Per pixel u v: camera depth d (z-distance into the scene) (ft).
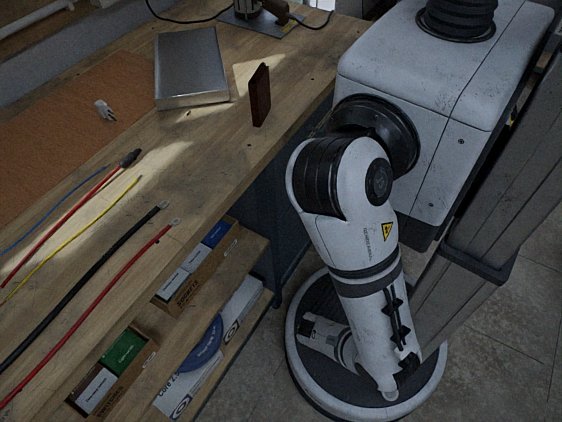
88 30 3.319
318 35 3.461
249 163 2.448
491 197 1.612
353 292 1.432
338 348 2.204
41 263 1.982
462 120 1.175
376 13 9.951
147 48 3.347
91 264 1.995
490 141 1.286
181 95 2.667
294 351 3.760
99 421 2.550
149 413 3.678
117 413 2.630
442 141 1.272
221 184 2.338
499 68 1.240
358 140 1.184
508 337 4.671
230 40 3.416
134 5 3.621
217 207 2.228
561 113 1.225
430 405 4.207
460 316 2.273
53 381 1.631
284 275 4.638
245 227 3.929
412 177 1.465
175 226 2.145
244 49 3.316
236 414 4.169
